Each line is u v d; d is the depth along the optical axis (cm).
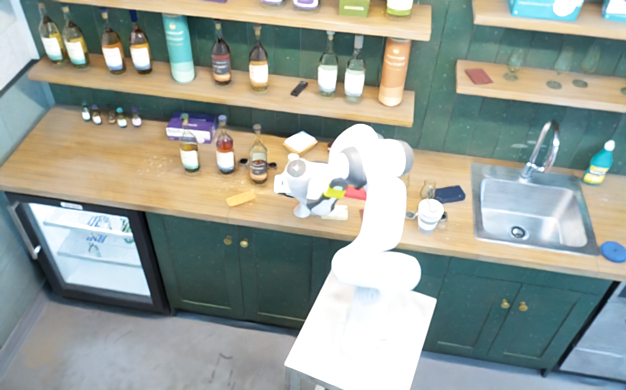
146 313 297.3
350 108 224.4
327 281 201.3
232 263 250.8
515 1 184.1
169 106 263.0
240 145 254.6
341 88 234.3
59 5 234.7
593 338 244.2
